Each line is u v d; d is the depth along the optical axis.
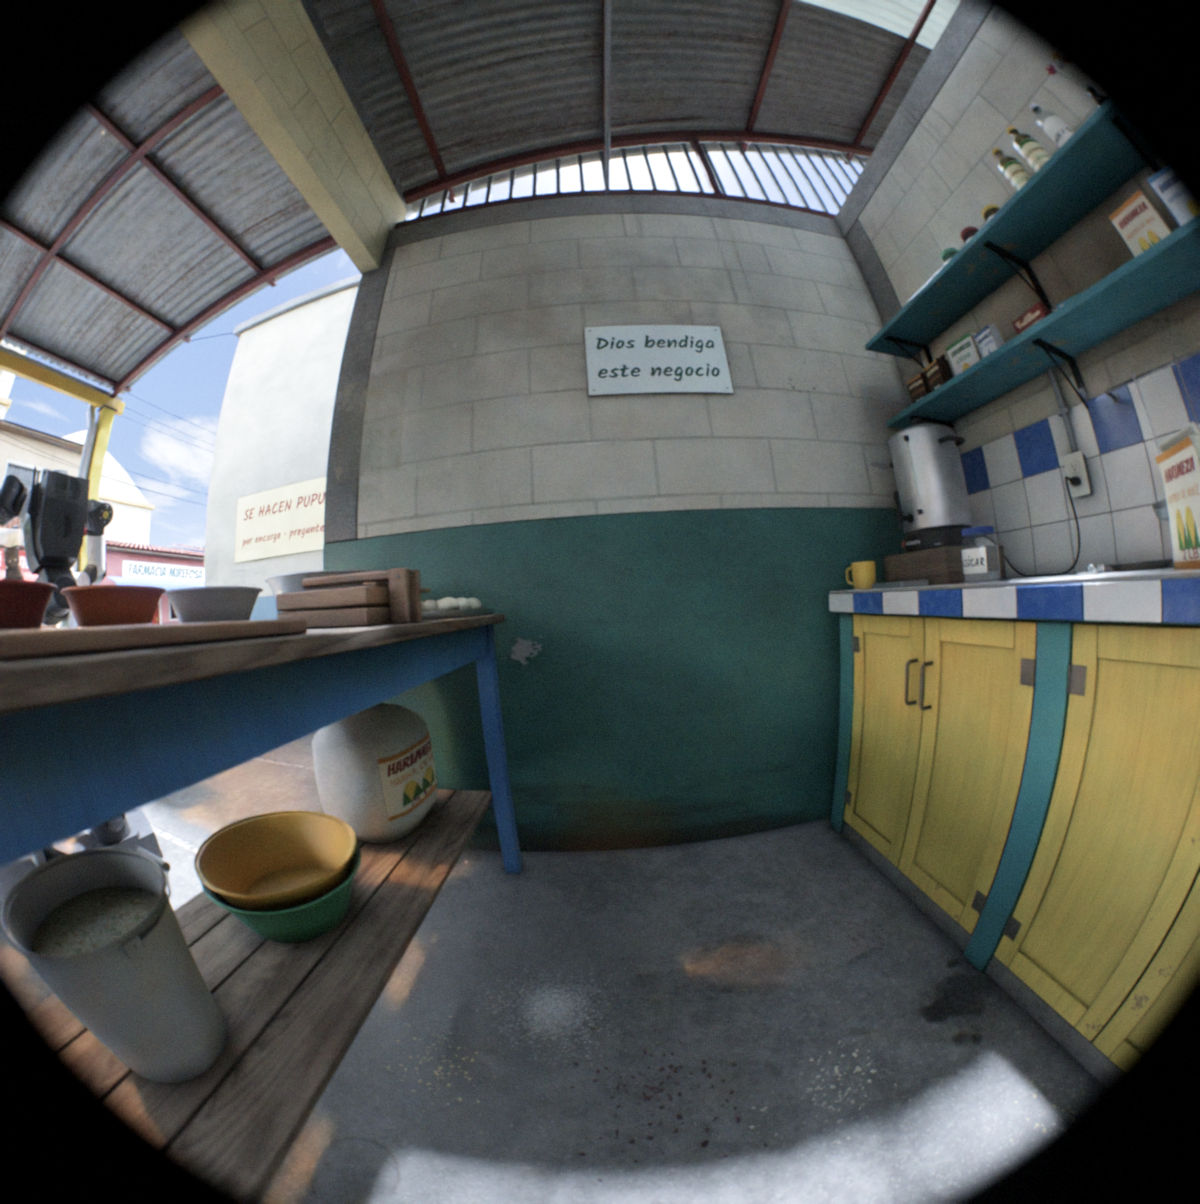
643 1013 0.578
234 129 0.526
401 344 1.340
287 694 0.358
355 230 1.089
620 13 0.577
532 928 0.887
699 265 1.334
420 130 1.064
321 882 0.469
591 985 0.674
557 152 1.394
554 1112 0.326
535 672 1.311
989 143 0.355
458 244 1.349
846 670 1.207
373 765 0.827
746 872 1.069
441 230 1.352
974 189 0.534
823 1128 0.207
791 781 1.294
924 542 0.962
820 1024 0.449
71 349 0.909
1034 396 0.692
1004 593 0.538
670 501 1.317
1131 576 0.262
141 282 0.962
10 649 0.072
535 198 1.377
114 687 0.135
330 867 0.639
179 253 0.983
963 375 0.787
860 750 1.107
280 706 0.344
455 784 1.306
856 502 1.310
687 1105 0.328
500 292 1.340
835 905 0.815
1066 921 0.256
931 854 0.700
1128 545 0.461
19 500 0.434
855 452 1.313
